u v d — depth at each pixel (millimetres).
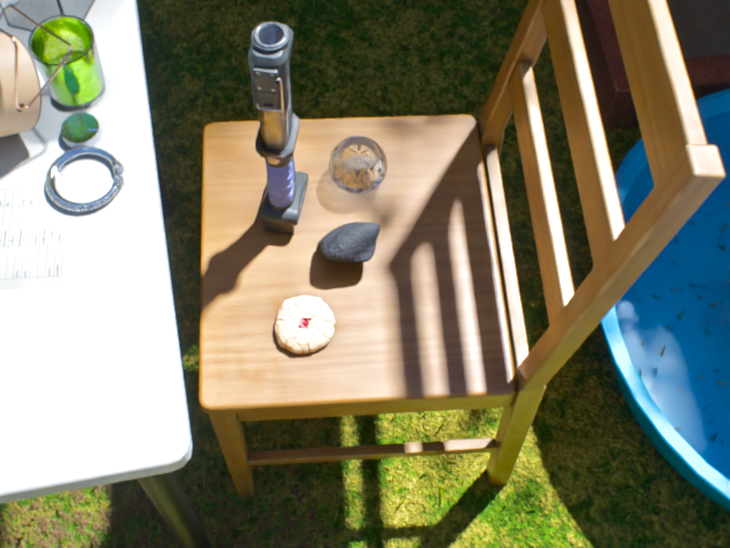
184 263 1728
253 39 961
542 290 1742
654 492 1575
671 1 1994
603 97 1877
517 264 1765
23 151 978
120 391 862
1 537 1494
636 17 872
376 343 1190
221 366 1166
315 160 1313
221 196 1279
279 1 2039
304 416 1222
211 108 1899
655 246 858
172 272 1725
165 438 844
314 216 1271
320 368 1171
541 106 1932
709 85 1827
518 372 1181
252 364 1169
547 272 1100
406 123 1349
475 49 2001
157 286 913
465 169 1317
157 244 934
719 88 1841
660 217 816
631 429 1625
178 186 1811
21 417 846
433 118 1355
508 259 1285
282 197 1198
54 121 997
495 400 1220
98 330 889
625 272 900
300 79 1943
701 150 769
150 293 909
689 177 764
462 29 2025
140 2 2022
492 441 1414
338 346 1185
